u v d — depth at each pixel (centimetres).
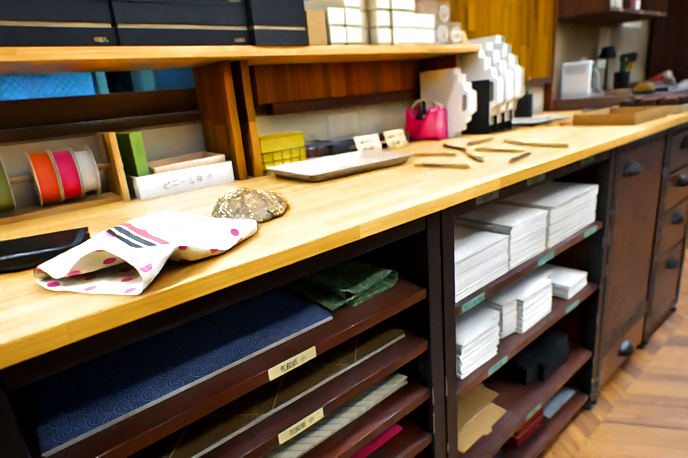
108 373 57.6
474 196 74.4
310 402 64.8
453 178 81.1
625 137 114.0
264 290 53.6
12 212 82.5
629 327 152.3
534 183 92.4
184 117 106.1
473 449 101.5
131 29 76.1
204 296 48.6
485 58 139.4
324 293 74.4
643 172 135.9
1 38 65.4
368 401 78.1
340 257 60.7
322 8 108.9
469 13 162.2
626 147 122.8
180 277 45.4
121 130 97.7
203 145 109.7
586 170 123.0
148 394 52.5
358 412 75.6
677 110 150.0
